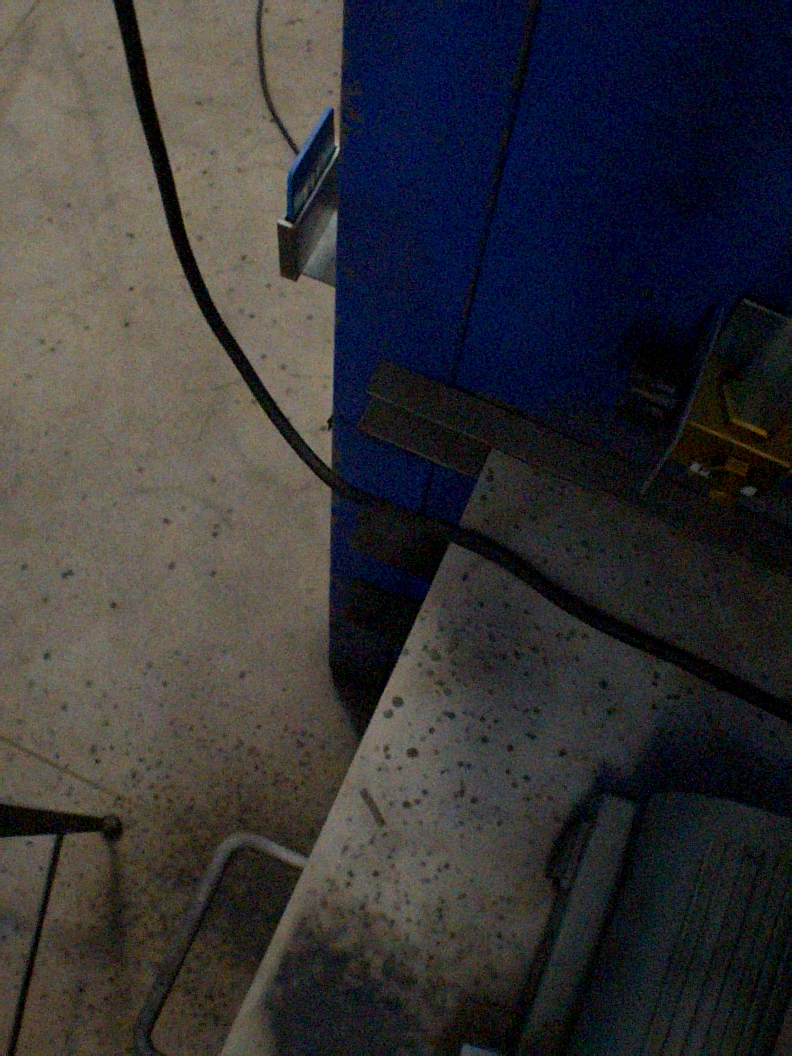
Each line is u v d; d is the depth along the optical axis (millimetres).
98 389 1700
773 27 384
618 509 714
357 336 713
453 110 491
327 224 696
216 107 1864
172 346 1728
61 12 1914
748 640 694
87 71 1876
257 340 1738
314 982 619
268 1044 607
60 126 1839
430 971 625
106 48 1893
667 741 672
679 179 477
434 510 927
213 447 1683
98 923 1471
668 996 506
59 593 1604
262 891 1497
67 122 1842
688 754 671
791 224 471
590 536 708
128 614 1601
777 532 704
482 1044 614
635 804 615
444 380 717
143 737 1551
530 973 628
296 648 1601
